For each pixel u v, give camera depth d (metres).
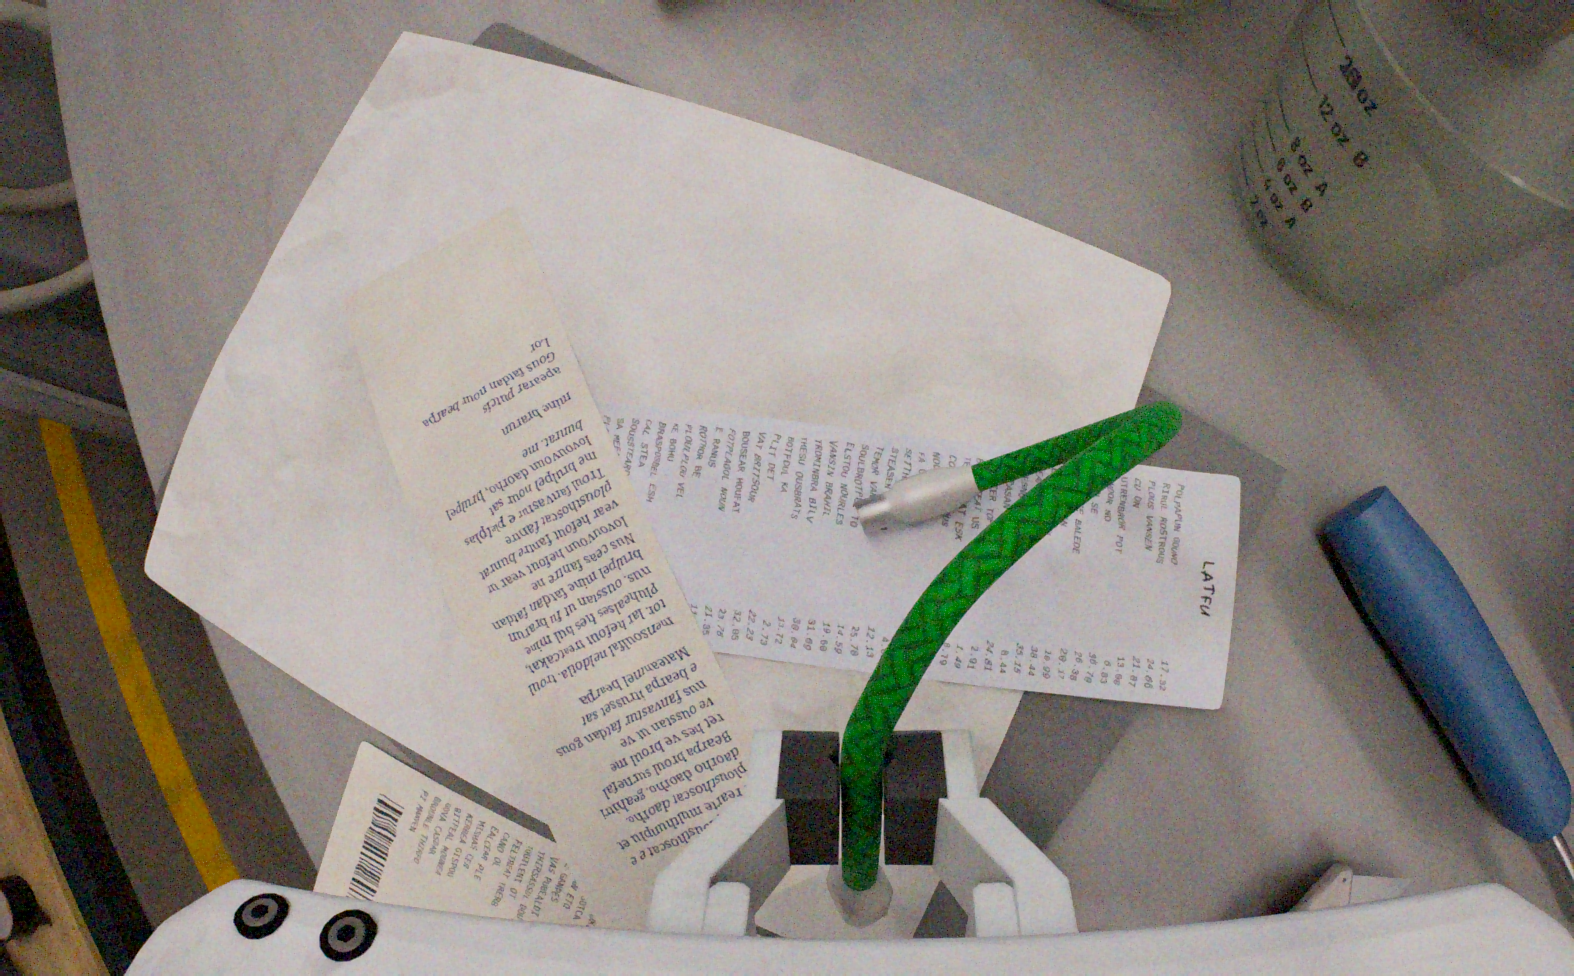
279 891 0.105
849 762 0.136
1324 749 0.218
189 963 0.091
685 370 0.241
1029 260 0.240
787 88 0.255
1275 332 0.234
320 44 0.274
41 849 0.906
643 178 0.252
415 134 0.261
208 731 1.072
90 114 0.283
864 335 0.240
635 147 0.254
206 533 0.249
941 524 0.228
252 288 0.262
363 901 0.105
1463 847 0.210
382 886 0.232
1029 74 0.249
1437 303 0.231
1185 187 0.242
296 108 0.271
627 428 0.238
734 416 0.236
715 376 0.240
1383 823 0.213
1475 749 0.195
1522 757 0.186
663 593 0.233
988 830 0.122
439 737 0.235
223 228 0.267
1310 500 0.227
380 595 0.241
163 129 0.277
